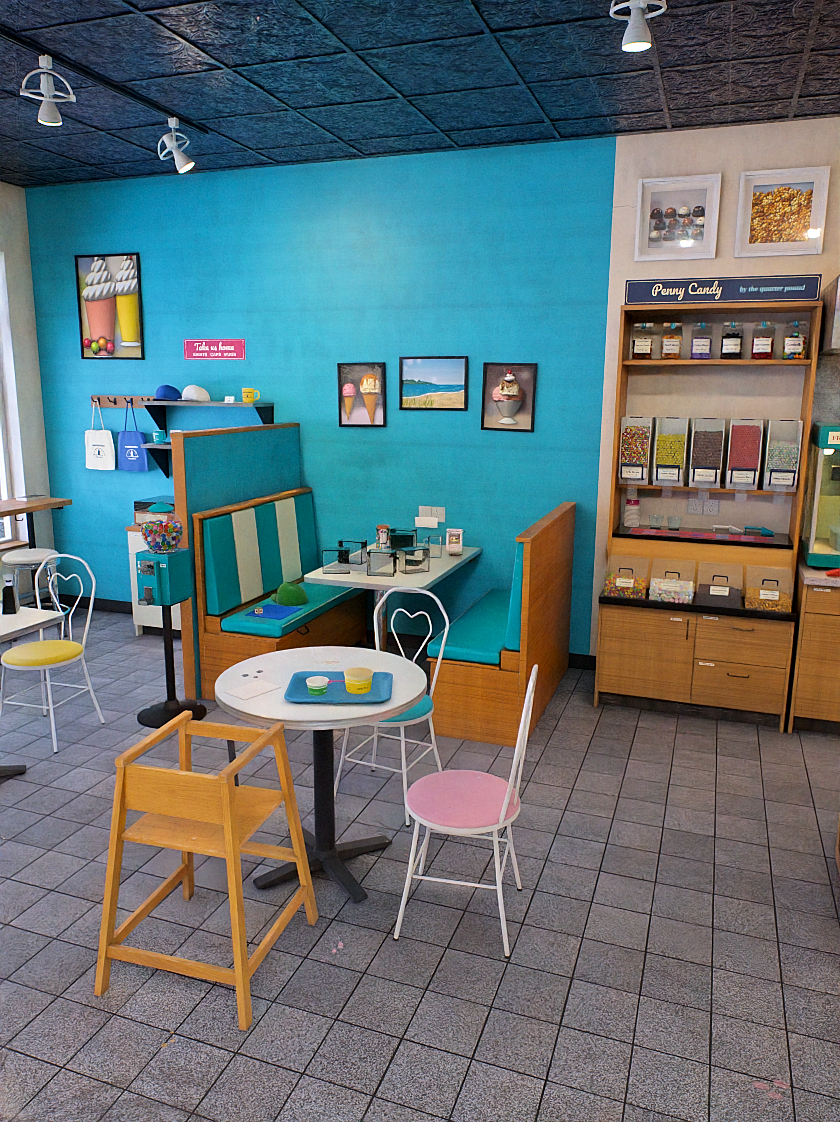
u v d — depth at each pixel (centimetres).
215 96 410.4
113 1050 227.7
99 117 445.6
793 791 376.3
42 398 640.6
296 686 291.1
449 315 520.7
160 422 601.7
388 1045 230.3
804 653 428.4
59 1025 236.3
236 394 582.5
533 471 521.3
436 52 353.4
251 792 268.4
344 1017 240.3
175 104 423.7
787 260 451.9
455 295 517.0
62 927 278.6
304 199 538.6
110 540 644.2
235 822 233.0
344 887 296.5
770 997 249.6
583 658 532.6
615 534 474.1
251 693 285.1
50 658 408.6
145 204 578.5
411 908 290.3
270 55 358.7
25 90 355.2
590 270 487.3
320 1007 244.0
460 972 259.0
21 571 634.5
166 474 612.9
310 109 427.3
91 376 621.2
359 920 283.6
